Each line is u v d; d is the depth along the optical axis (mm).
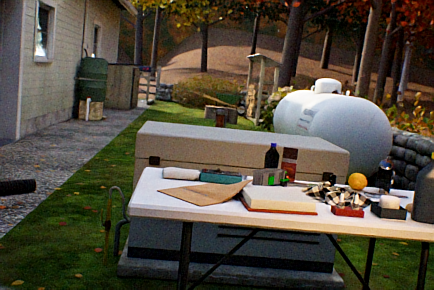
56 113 8819
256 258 2854
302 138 3228
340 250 1879
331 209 1661
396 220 1635
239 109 15440
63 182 4700
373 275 3138
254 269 2830
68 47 9216
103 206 4045
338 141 5138
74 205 3988
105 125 9477
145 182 1812
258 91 12536
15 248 2971
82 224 3540
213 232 2819
